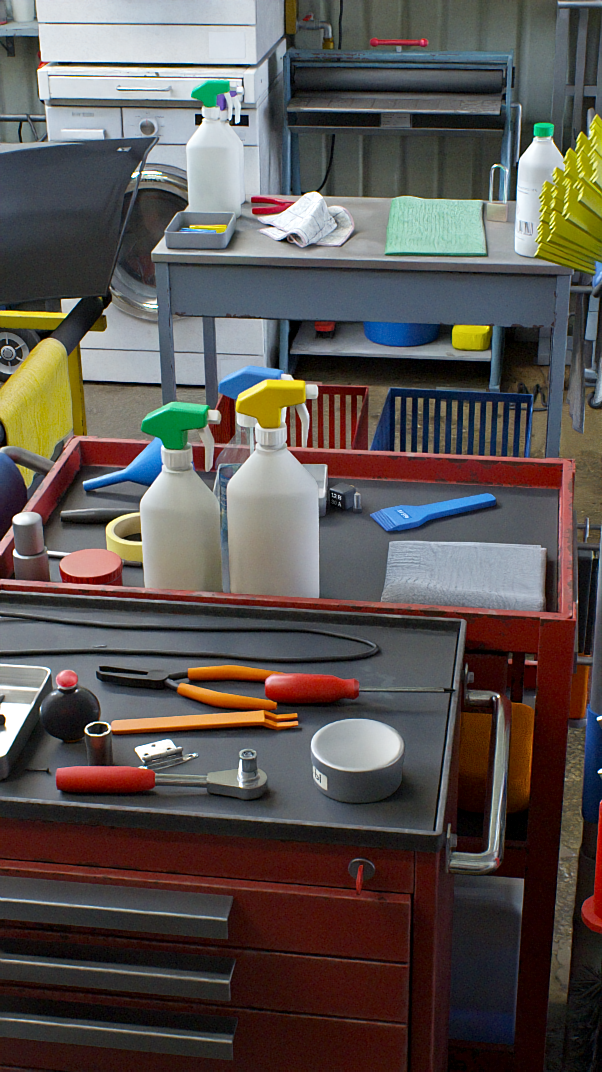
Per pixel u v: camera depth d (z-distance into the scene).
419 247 3.109
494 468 2.209
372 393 4.751
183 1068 1.629
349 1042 1.579
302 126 4.527
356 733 1.565
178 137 4.458
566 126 4.814
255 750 1.610
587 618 2.221
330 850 1.493
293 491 1.842
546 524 2.107
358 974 1.539
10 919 1.530
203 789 1.552
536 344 5.102
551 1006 2.475
